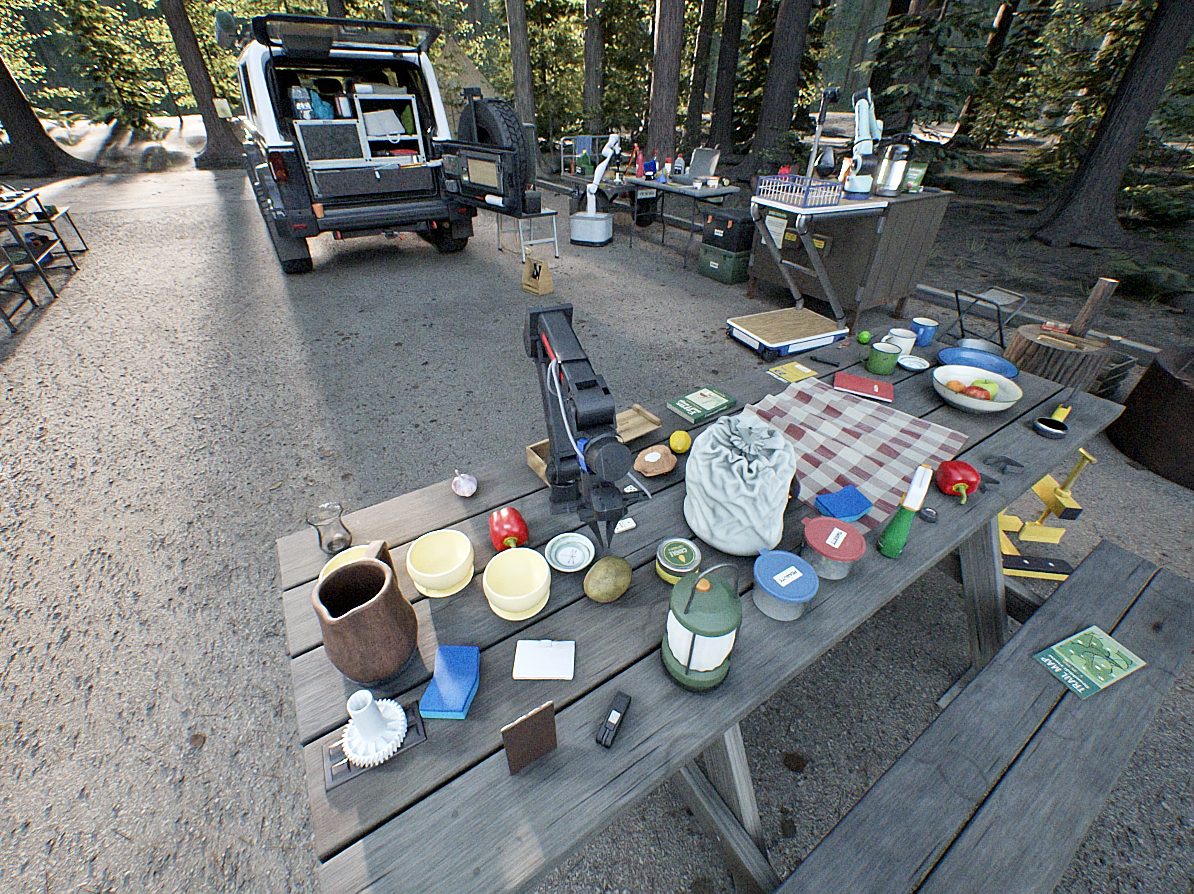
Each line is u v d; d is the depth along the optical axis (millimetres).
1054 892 1134
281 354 3423
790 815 1251
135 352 3430
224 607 1741
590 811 628
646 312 4143
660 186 5081
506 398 2954
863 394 1495
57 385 3038
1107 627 1206
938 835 862
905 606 1768
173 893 1119
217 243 5906
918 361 1679
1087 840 1214
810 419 1378
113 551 1948
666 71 8281
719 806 927
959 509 1096
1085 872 1163
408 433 2640
